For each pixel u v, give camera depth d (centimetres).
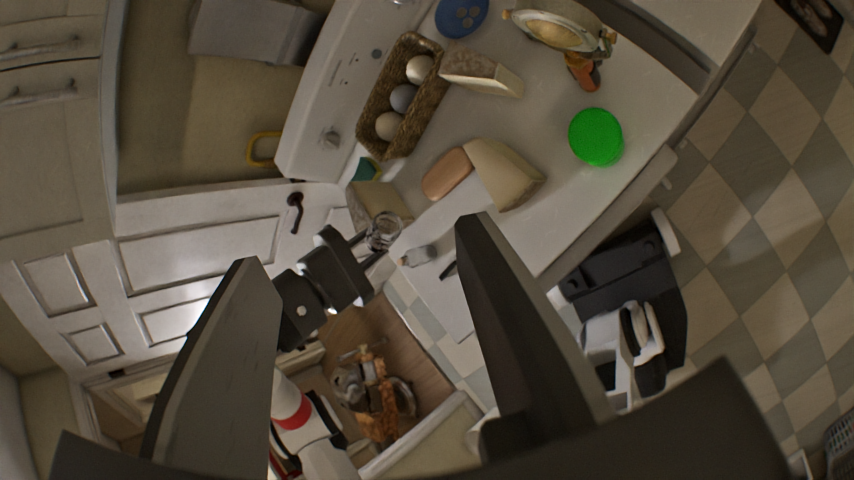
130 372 88.0
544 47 43.8
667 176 98.8
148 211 57.0
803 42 36.7
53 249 26.5
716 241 87.7
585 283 110.8
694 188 91.6
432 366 202.7
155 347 91.2
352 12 50.7
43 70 12.3
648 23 33.7
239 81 62.6
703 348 93.6
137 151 53.2
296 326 32.6
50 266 37.6
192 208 67.8
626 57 35.6
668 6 28.0
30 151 16.2
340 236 38.8
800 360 56.3
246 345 6.1
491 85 44.0
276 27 52.5
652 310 90.1
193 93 55.5
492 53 50.1
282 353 300.6
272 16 49.7
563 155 46.2
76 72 16.9
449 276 65.6
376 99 61.8
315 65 59.5
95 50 17.5
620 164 40.4
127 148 50.3
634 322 63.2
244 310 6.5
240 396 5.3
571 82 42.6
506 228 55.4
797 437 48.4
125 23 30.0
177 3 36.4
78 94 19.0
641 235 94.6
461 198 60.5
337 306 38.0
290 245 111.9
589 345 66.9
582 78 35.4
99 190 30.3
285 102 77.7
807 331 55.0
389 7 52.6
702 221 91.1
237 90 64.1
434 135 62.0
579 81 37.7
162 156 60.3
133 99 43.9
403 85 57.2
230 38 47.2
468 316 64.0
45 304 39.7
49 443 36.3
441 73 44.1
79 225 29.8
